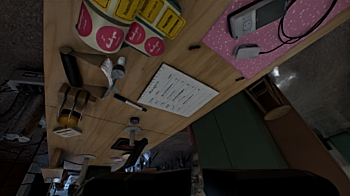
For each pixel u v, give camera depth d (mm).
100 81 382
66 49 278
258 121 1429
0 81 1285
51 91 386
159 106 506
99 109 490
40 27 952
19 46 1038
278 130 1483
